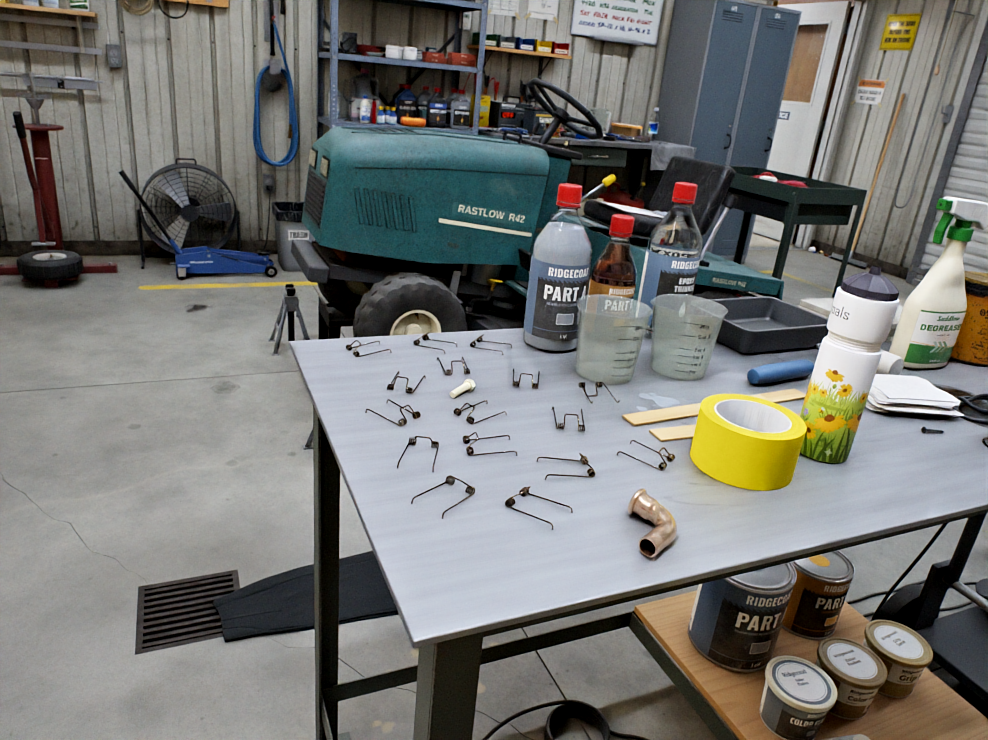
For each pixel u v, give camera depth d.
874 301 0.729
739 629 1.298
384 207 2.312
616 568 0.589
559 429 0.816
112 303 3.382
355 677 1.450
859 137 5.826
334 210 2.290
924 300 1.086
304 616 1.579
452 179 2.359
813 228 6.249
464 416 0.825
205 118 4.060
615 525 0.647
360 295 2.970
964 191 5.004
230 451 2.227
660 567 0.595
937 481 0.782
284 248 4.090
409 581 0.550
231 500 1.984
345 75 4.268
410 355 0.985
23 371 2.616
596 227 3.166
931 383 1.074
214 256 3.872
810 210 3.132
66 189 3.919
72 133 3.833
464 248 2.470
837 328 0.759
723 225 5.282
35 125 3.468
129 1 3.710
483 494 0.675
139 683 1.386
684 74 4.878
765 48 4.842
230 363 2.857
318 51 4.146
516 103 4.519
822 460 0.797
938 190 5.153
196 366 2.799
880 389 0.962
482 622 0.516
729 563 0.609
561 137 4.455
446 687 0.567
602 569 0.586
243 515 1.925
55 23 3.617
